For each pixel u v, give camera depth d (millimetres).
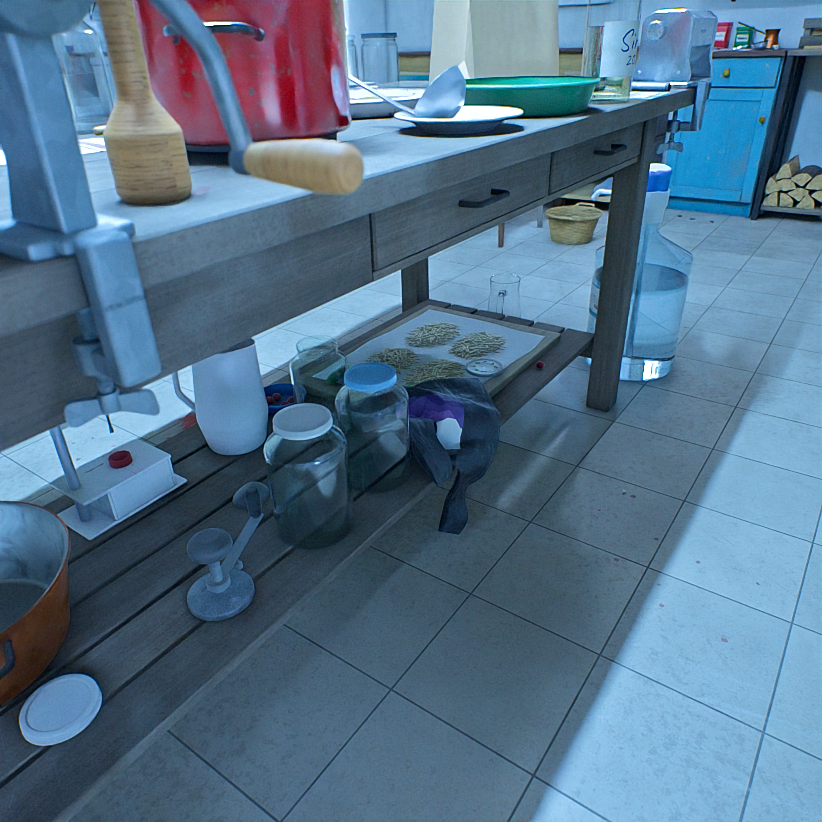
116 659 873
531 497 1474
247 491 1044
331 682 1065
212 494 1187
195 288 587
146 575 1010
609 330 1685
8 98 365
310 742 975
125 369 421
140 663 866
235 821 880
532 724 989
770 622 1143
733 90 3327
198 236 467
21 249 383
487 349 1619
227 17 605
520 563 1291
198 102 643
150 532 1099
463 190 902
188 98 644
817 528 1352
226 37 613
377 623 1170
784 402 1807
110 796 915
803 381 1910
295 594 965
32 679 836
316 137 692
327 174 330
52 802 709
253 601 956
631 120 1115
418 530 1387
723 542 1325
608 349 1708
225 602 935
